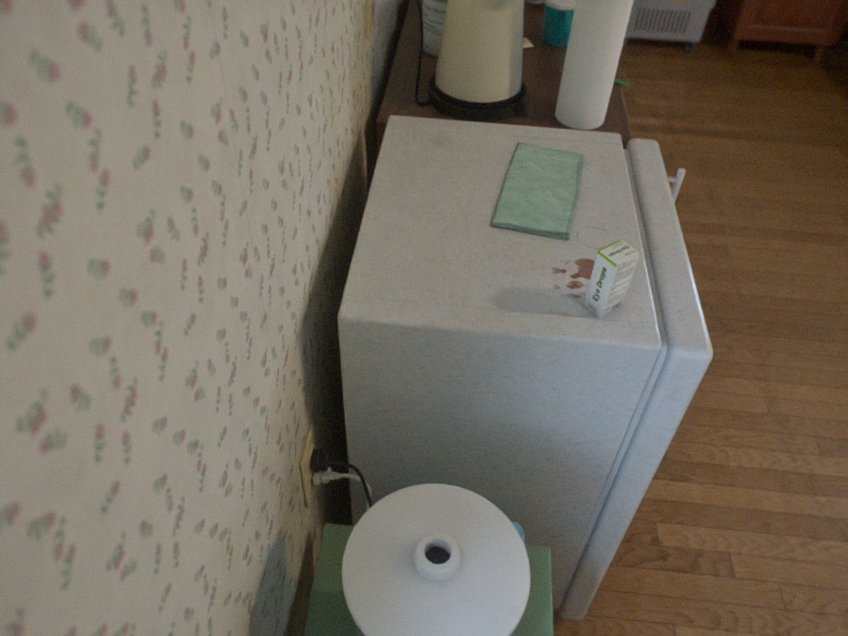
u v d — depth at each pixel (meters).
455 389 0.912
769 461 1.710
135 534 0.447
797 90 3.071
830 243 2.320
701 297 2.115
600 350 0.834
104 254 0.375
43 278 0.322
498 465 1.026
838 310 2.094
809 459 1.718
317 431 1.067
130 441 0.428
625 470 1.006
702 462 1.702
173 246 0.465
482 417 0.948
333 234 1.048
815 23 3.110
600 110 1.216
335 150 1.002
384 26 1.398
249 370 0.670
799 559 1.534
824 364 1.940
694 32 3.202
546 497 1.074
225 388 0.602
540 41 1.484
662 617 1.435
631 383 0.870
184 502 0.529
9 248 0.295
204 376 0.547
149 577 0.476
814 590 1.486
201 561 0.581
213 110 0.514
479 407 0.933
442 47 1.219
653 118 2.859
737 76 3.146
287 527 0.912
